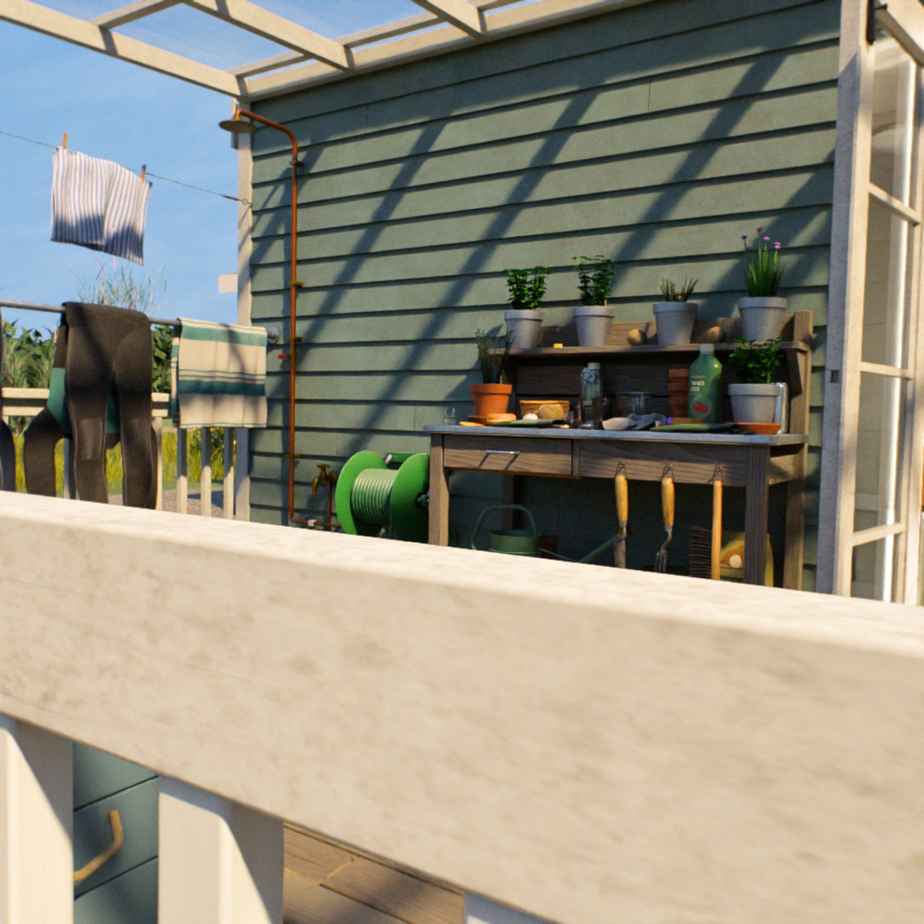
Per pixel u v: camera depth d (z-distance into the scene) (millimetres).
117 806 1149
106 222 3187
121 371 3054
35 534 270
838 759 142
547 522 3033
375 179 3400
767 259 2440
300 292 3647
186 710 233
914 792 136
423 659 189
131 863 1172
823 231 2505
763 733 149
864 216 1929
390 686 194
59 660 265
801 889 146
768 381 2333
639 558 2853
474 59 3135
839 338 1894
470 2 2981
